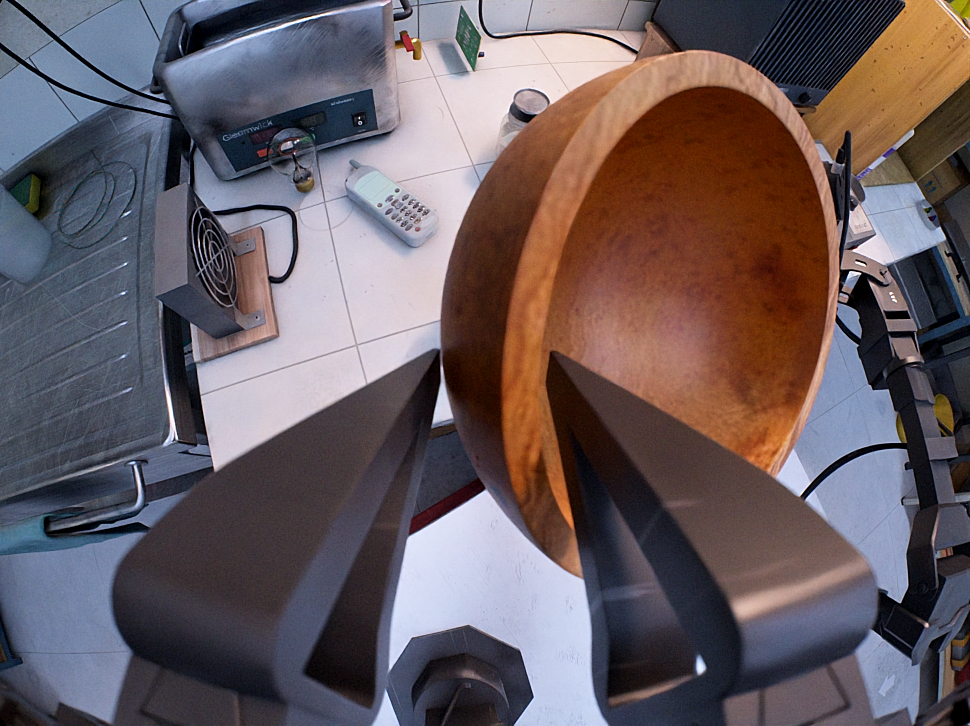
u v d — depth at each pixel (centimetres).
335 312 47.1
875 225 63.4
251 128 42.5
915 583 19.6
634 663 6.0
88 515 37.2
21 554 90.8
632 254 16.8
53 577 92.0
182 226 32.8
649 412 6.8
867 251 60.8
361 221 50.4
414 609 54.2
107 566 98.3
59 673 80.6
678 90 7.4
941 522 20.1
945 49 29.7
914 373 27.5
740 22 38.8
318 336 46.2
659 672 6.0
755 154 11.7
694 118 11.0
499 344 7.1
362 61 40.1
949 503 21.4
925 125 61.2
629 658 6.0
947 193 103.5
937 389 145.3
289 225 49.4
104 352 41.2
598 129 6.8
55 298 41.6
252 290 45.5
